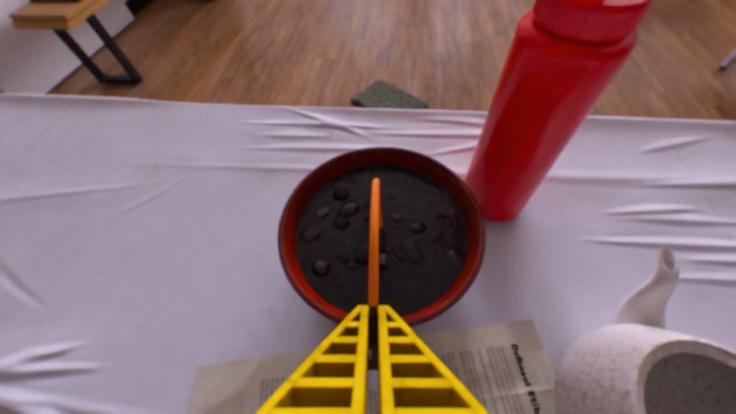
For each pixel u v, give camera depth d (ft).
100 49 6.838
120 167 1.277
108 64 6.454
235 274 0.982
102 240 1.074
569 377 0.669
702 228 1.015
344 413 0.217
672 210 1.054
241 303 0.927
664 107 5.054
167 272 0.995
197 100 5.611
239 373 0.817
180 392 0.797
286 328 0.880
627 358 0.594
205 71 6.167
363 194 0.965
